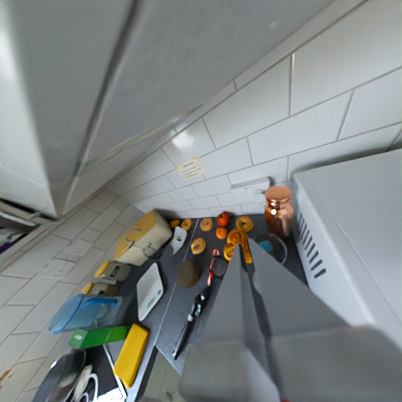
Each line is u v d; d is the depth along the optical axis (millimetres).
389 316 95
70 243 578
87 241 622
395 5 118
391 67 149
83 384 389
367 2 121
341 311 143
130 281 651
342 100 186
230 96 224
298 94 196
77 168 70
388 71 152
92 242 655
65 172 59
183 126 299
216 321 51
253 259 76
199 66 51
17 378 406
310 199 205
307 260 260
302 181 240
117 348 423
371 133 207
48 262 509
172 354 318
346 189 184
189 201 609
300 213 261
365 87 168
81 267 601
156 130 143
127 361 365
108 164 124
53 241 531
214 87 138
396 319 92
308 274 267
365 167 191
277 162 308
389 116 184
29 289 457
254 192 368
